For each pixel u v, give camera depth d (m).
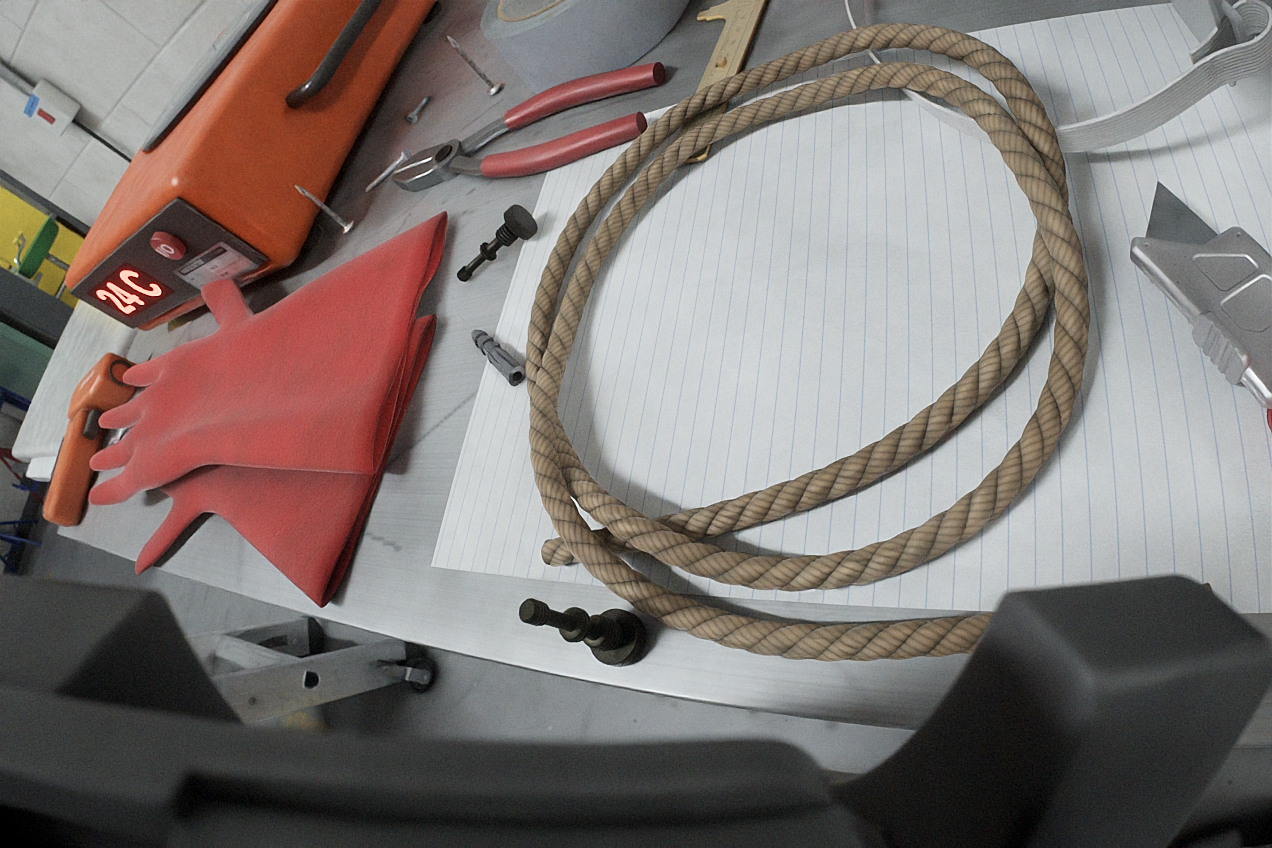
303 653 1.508
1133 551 0.132
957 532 0.148
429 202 0.358
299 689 1.104
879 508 0.168
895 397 0.177
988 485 0.147
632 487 0.209
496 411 0.255
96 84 0.815
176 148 0.358
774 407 0.195
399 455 0.277
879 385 0.181
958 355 0.172
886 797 0.056
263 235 0.371
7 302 1.781
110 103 0.857
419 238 0.322
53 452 0.790
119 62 0.772
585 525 0.194
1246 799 0.608
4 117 0.883
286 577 0.275
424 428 0.275
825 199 0.217
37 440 0.862
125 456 0.397
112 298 0.466
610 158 0.286
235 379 0.354
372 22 0.434
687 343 0.221
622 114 0.298
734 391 0.204
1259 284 0.124
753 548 0.181
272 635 1.440
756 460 0.191
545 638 0.204
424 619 0.232
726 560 0.169
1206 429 0.131
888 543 0.155
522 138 0.335
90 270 0.432
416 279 0.307
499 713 1.226
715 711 1.028
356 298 0.325
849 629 0.152
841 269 0.202
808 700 0.158
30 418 0.983
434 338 0.298
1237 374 0.123
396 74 0.495
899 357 0.181
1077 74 0.185
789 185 0.227
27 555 3.613
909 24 0.197
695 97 0.255
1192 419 0.134
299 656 1.544
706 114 0.261
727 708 1.020
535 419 0.216
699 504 0.195
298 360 0.329
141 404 0.392
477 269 0.303
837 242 0.207
